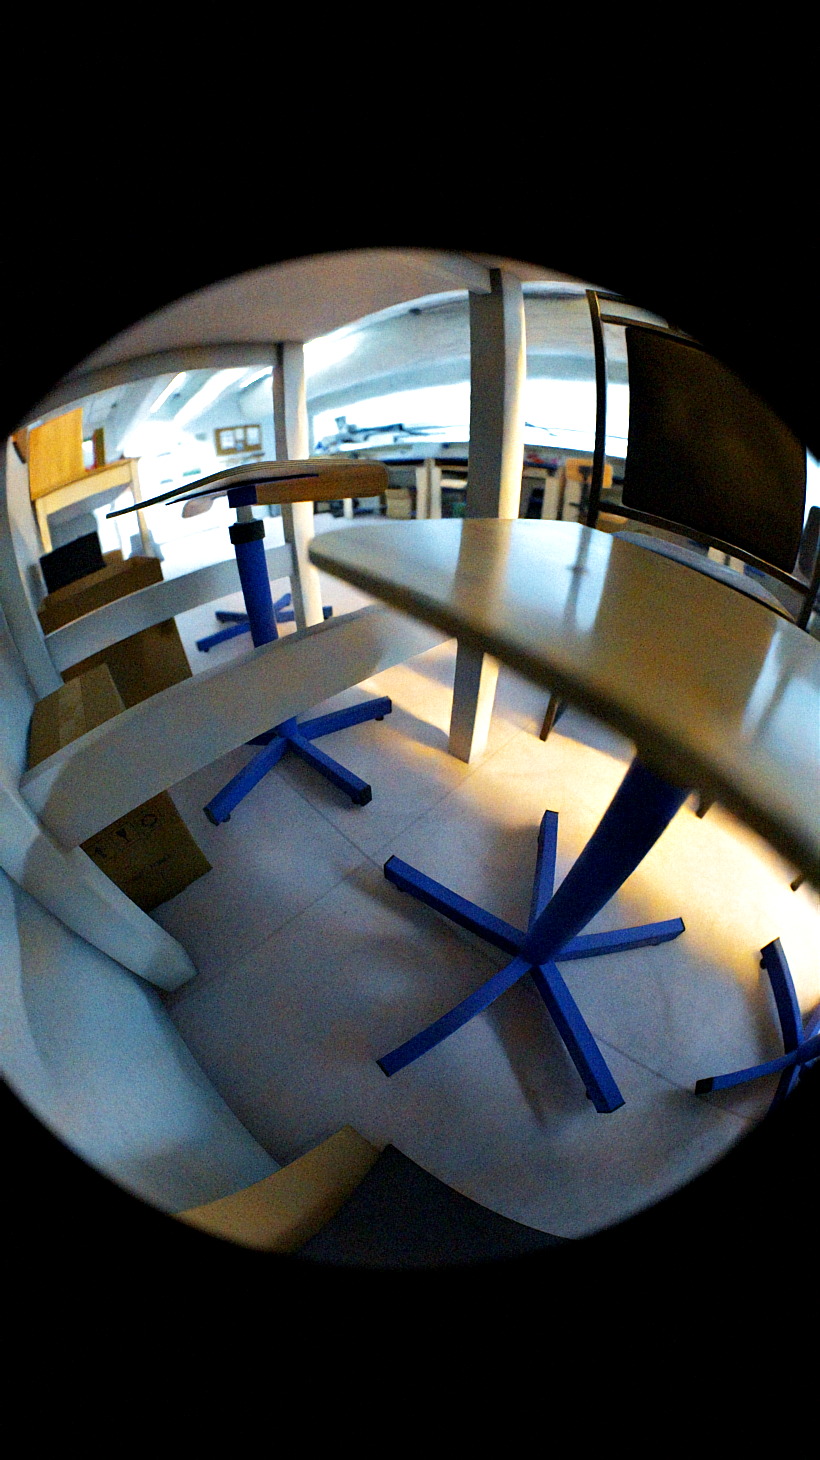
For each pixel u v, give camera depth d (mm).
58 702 465
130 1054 227
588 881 288
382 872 595
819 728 63
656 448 348
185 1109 226
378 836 649
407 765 783
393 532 182
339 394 3712
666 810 209
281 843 635
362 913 540
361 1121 315
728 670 84
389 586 115
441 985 456
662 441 333
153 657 875
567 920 333
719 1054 301
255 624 599
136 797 299
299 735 777
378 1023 417
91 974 273
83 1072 139
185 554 3245
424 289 257
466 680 668
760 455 226
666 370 229
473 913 486
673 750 59
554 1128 289
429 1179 240
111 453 2998
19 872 203
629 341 225
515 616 96
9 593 383
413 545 160
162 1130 162
